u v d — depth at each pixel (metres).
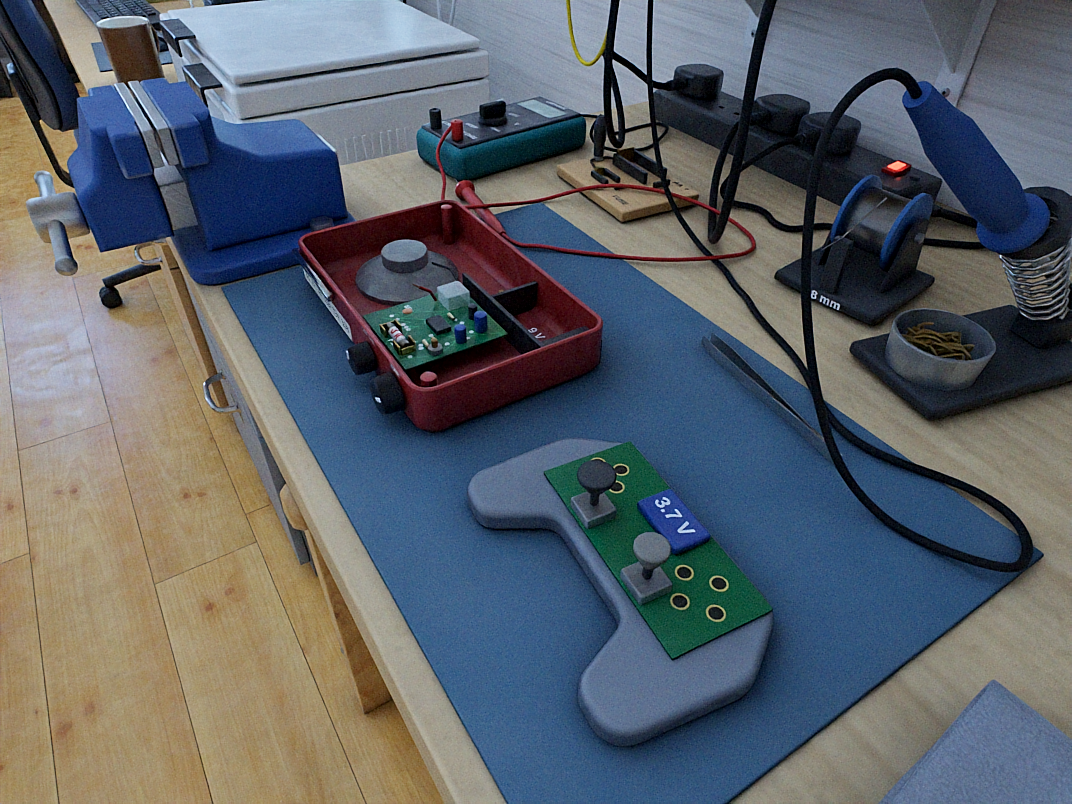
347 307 0.425
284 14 1.022
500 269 0.506
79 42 1.418
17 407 1.693
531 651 0.292
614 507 0.322
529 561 0.326
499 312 0.444
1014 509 0.358
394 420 0.397
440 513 0.347
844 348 0.460
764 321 0.473
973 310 0.497
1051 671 0.291
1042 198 0.377
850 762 0.263
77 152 0.492
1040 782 0.233
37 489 1.497
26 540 1.396
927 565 0.327
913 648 0.295
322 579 0.911
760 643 0.281
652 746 0.263
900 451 0.388
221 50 0.877
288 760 1.087
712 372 0.434
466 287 0.476
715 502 0.354
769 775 0.259
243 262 0.507
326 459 0.374
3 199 2.539
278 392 0.419
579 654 0.291
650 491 0.338
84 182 0.459
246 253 0.516
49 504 1.467
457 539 0.335
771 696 0.278
